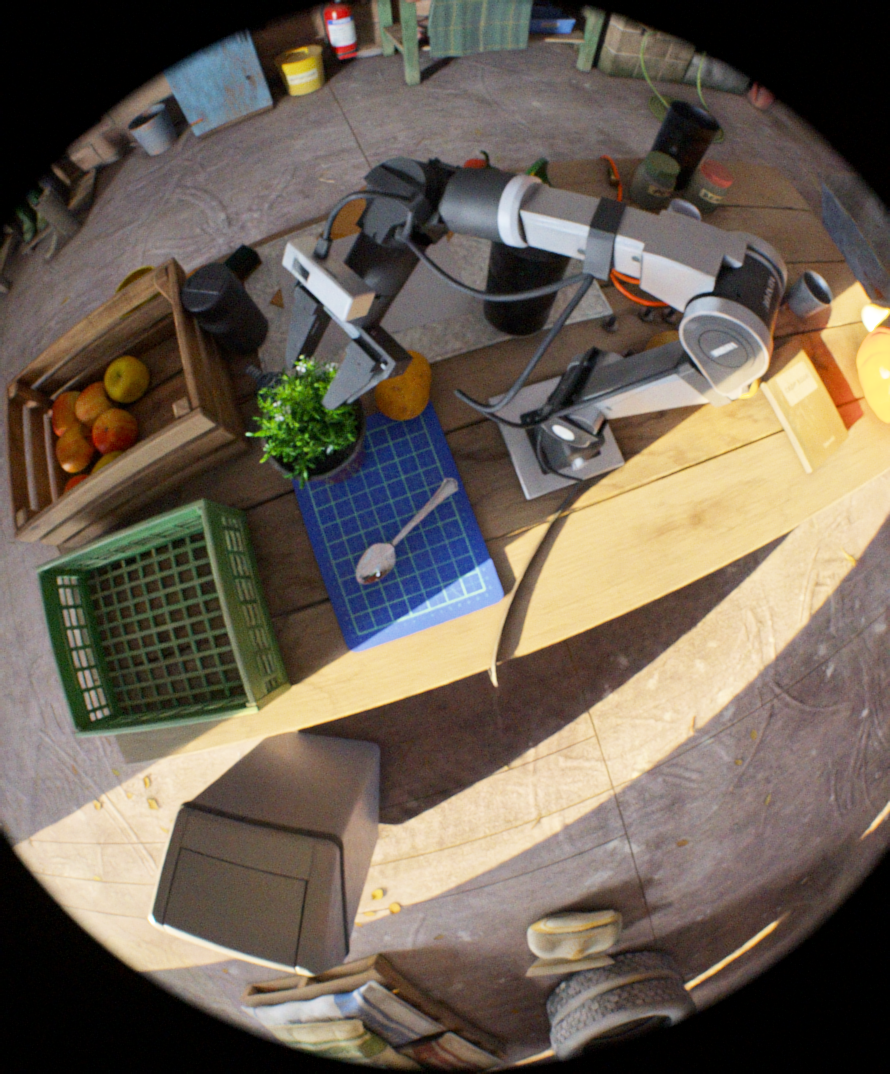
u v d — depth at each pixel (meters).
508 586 0.651
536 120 1.621
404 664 0.640
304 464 0.538
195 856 0.658
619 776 1.370
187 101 1.296
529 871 1.335
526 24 1.247
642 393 0.399
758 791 1.357
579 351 0.683
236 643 0.513
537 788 1.367
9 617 1.392
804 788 1.352
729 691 1.396
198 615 0.643
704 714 1.389
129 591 0.637
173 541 0.649
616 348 0.685
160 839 1.322
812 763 1.363
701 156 0.605
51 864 1.270
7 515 1.433
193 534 0.651
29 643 1.385
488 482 0.663
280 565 0.651
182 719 0.503
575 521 0.660
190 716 0.507
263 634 0.608
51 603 0.530
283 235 0.703
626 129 1.629
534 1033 1.226
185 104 1.309
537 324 0.646
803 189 1.636
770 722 1.383
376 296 0.376
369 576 0.642
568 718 1.390
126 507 0.617
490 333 0.680
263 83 1.407
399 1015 1.064
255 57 1.215
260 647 0.588
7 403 0.503
